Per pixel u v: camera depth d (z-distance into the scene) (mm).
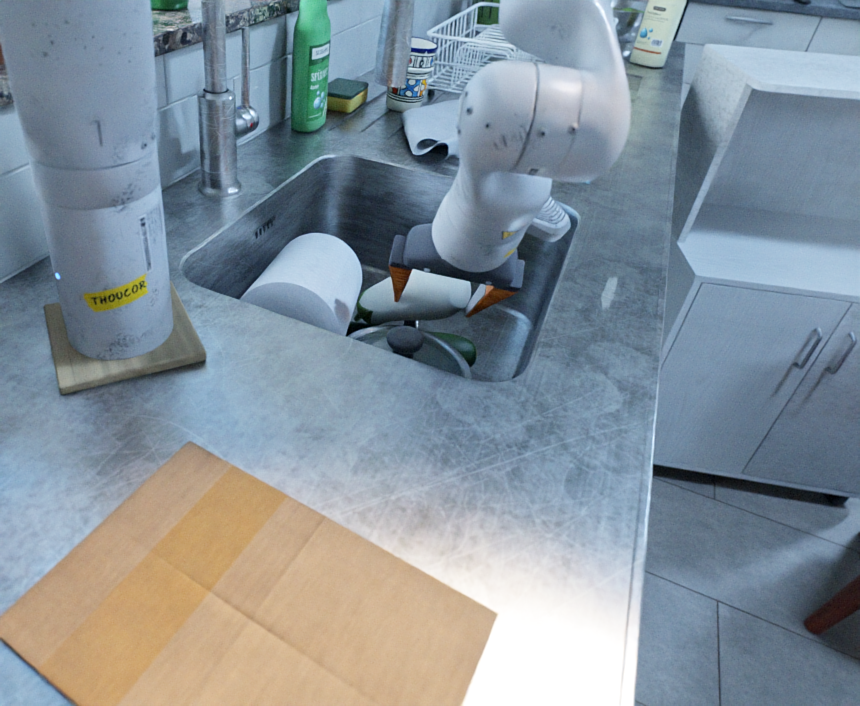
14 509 421
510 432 499
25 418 489
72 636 350
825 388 1392
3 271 638
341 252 823
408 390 534
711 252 1386
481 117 390
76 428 482
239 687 332
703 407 1481
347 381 540
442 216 539
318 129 1044
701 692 1206
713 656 1263
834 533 1516
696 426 1515
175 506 423
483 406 522
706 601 1359
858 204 1532
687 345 1399
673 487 1610
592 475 466
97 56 399
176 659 343
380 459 470
